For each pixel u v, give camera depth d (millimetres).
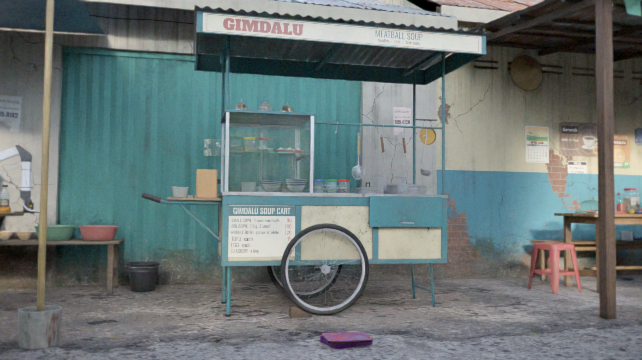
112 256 4999
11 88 5287
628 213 5904
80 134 5473
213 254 5723
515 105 6502
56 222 5356
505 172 6431
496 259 6358
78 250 5428
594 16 5065
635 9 4166
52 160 5342
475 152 6360
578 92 6703
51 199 5326
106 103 5542
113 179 5522
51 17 3234
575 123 6673
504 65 6492
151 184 5605
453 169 6289
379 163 6092
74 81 5496
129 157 5571
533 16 5059
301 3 5440
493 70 6456
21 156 3790
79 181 5454
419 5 8972
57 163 5351
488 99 6426
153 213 5607
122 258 5513
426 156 6221
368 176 6057
